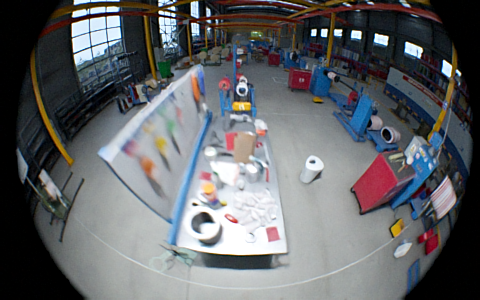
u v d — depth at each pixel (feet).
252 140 3.616
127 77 18.450
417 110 13.064
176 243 2.066
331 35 15.373
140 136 1.541
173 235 2.038
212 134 4.813
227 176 3.519
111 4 5.038
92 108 11.959
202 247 2.109
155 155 1.901
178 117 2.731
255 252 2.077
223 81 7.107
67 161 5.113
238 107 6.677
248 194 3.064
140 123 1.532
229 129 4.980
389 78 20.455
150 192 1.669
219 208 2.844
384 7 3.635
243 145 3.391
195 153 3.764
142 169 1.551
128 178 1.250
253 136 3.521
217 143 4.492
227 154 4.062
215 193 2.460
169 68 21.483
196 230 2.180
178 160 2.737
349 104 12.219
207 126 5.058
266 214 2.557
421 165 2.616
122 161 1.179
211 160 3.913
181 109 2.858
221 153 4.040
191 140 3.529
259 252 2.074
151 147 1.800
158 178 1.936
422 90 10.583
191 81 3.305
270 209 2.723
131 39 19.728
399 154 3.500
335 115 11.408
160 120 2.046
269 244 2.201
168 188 2.226
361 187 4.640
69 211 2.692
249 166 3.195
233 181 3.398
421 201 2.959
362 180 4.658
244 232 2.422
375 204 3.781
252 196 2.865
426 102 10.007
